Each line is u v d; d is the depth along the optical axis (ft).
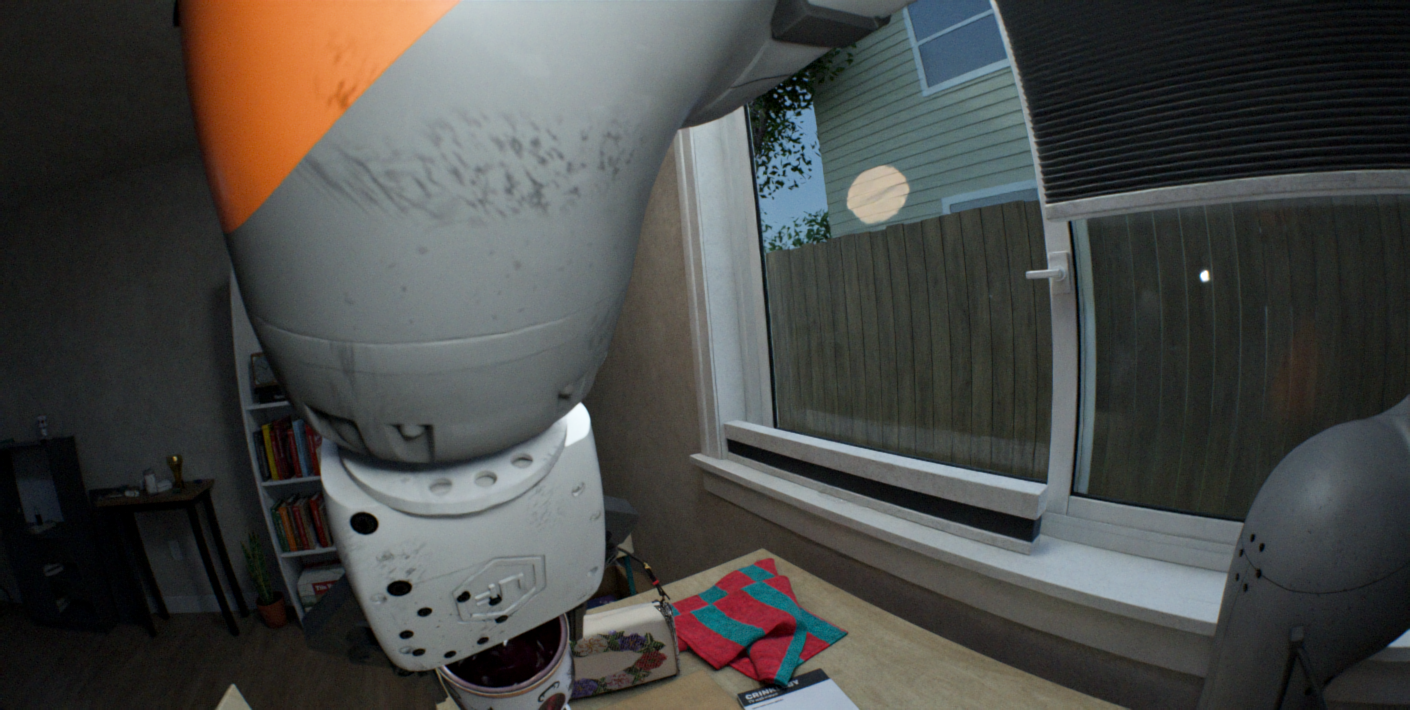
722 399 4.229
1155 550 1.430
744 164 4.117
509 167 0.205
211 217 5.126
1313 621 0.225
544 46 0.176
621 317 5.980
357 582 0.361
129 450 4.222
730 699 1.864
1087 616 1.479
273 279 0.196
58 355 3.243
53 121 1.739
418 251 0.206
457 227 0.209
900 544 2.393
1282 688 0.226
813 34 0.330
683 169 4.200
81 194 3.361
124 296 4.199
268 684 3.710
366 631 0.495
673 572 5.522
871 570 2.775
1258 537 0.450
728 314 4.249
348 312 0.210
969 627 2.113
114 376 4.089
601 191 0.261
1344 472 0.266
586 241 0.274
